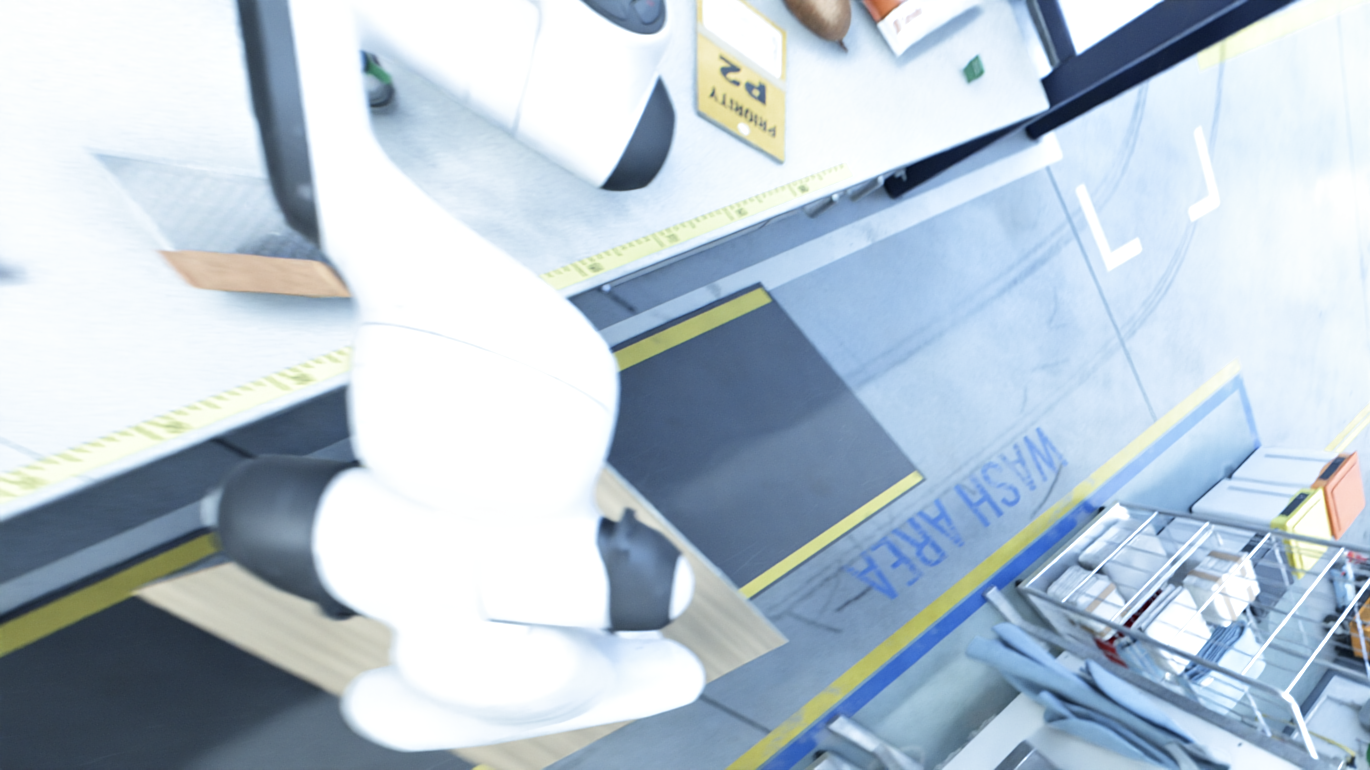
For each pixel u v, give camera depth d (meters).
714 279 1.266
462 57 0.366
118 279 0.468
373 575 0.373
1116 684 1.523
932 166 1.285
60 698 0.874
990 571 2.022
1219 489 2.727
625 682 0.641
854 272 1.452
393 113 0.534
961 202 1.582
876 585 1.741
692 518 1.365
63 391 0.466
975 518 1.915
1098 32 0.963
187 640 0.936
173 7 0.452
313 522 0.350
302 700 1.037
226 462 0.915
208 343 0.504
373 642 0.700
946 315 1.646
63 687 0.873
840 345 1.479
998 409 1.854
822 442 1.514
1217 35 1.191
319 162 0.320
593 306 1.148
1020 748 1.402
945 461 1.779
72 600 0.858
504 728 0.545
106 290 0.466
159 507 0.886
